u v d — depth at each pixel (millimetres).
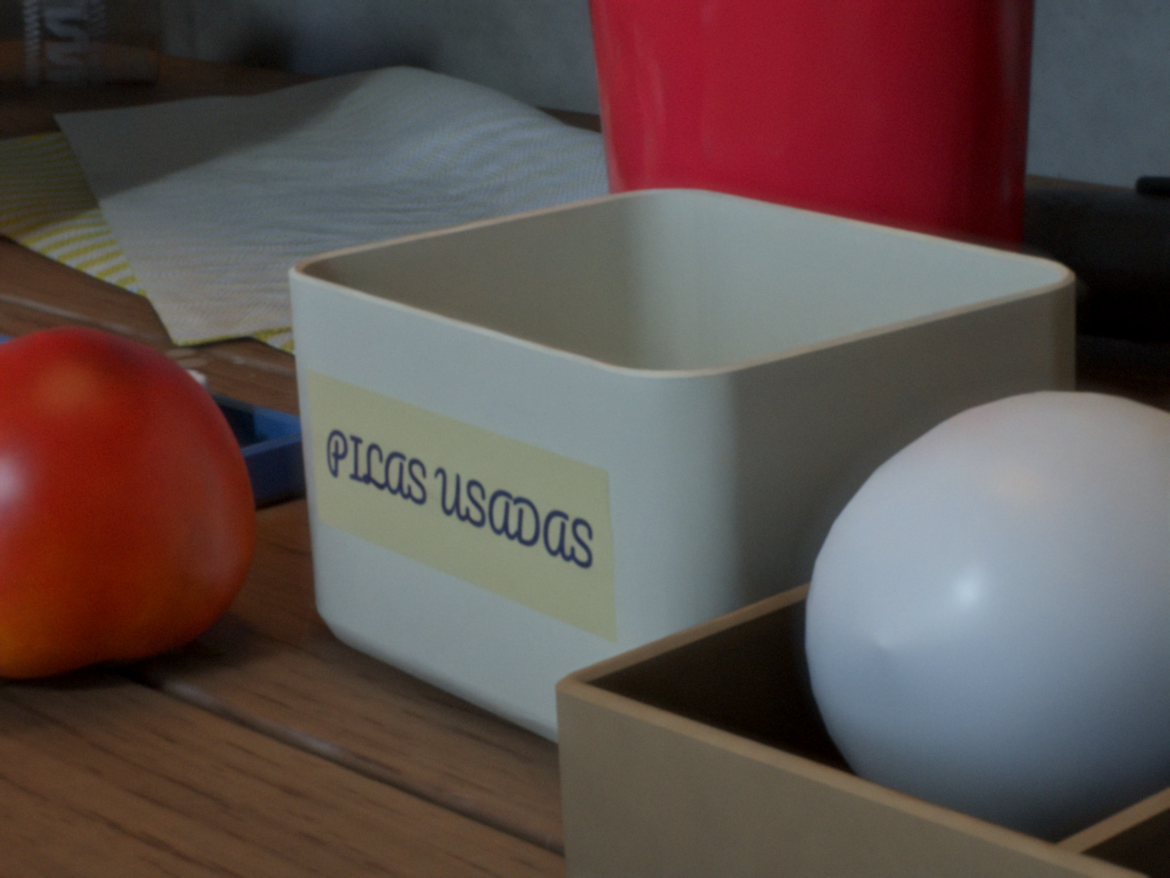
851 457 388
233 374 618
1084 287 583
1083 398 345
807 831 320
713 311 484
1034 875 296
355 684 439
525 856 376
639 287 486
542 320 476
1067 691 322
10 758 418
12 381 431
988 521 326
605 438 379
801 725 377
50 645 430
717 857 332
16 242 757
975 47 483
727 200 474
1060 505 326
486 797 395
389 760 410
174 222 758
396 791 399
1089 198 589
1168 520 328
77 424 426
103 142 881
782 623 371
